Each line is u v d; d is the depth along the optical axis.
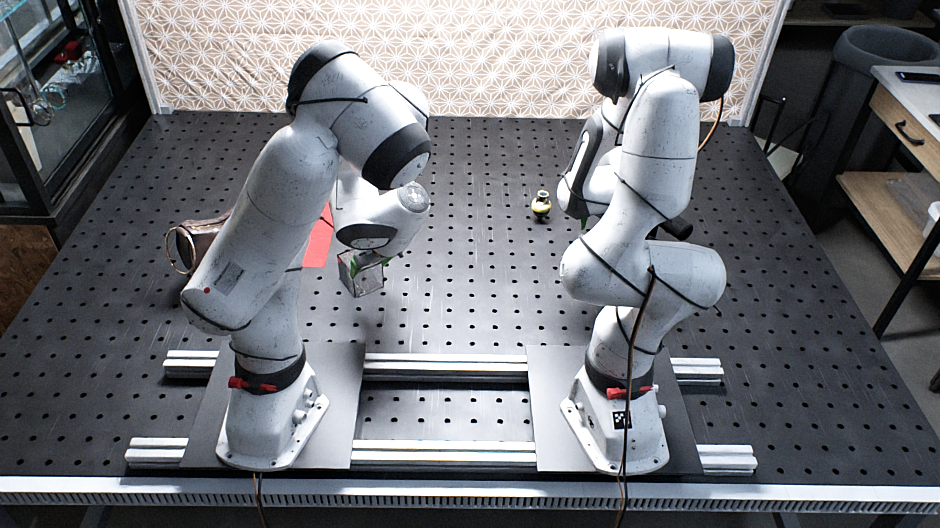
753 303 1.608
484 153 2.063
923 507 1.255
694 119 0.990
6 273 2.014
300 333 1.501
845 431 1.346
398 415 1.346
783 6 1.972
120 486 1.222
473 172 1.986
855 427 1.353
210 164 1.982
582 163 1.325
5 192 1.962
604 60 1.044
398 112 0.891
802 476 1.268
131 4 1.975
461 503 1.250
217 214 1.808
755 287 1.649
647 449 1.208
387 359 1.401
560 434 1.268
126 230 1.750
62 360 1.429
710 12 2.005
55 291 1.579
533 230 1.792
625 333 1.134
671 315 1.084
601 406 1.211
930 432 1.349
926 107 2.375
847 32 3.022
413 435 1.313
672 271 1.048
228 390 1.324
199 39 2.054
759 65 2.082
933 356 2.593
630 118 1.018
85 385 1.382
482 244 1.744
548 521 2.058
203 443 1.235
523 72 2.125
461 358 1.407
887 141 3.038
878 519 1.434
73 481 1.227
